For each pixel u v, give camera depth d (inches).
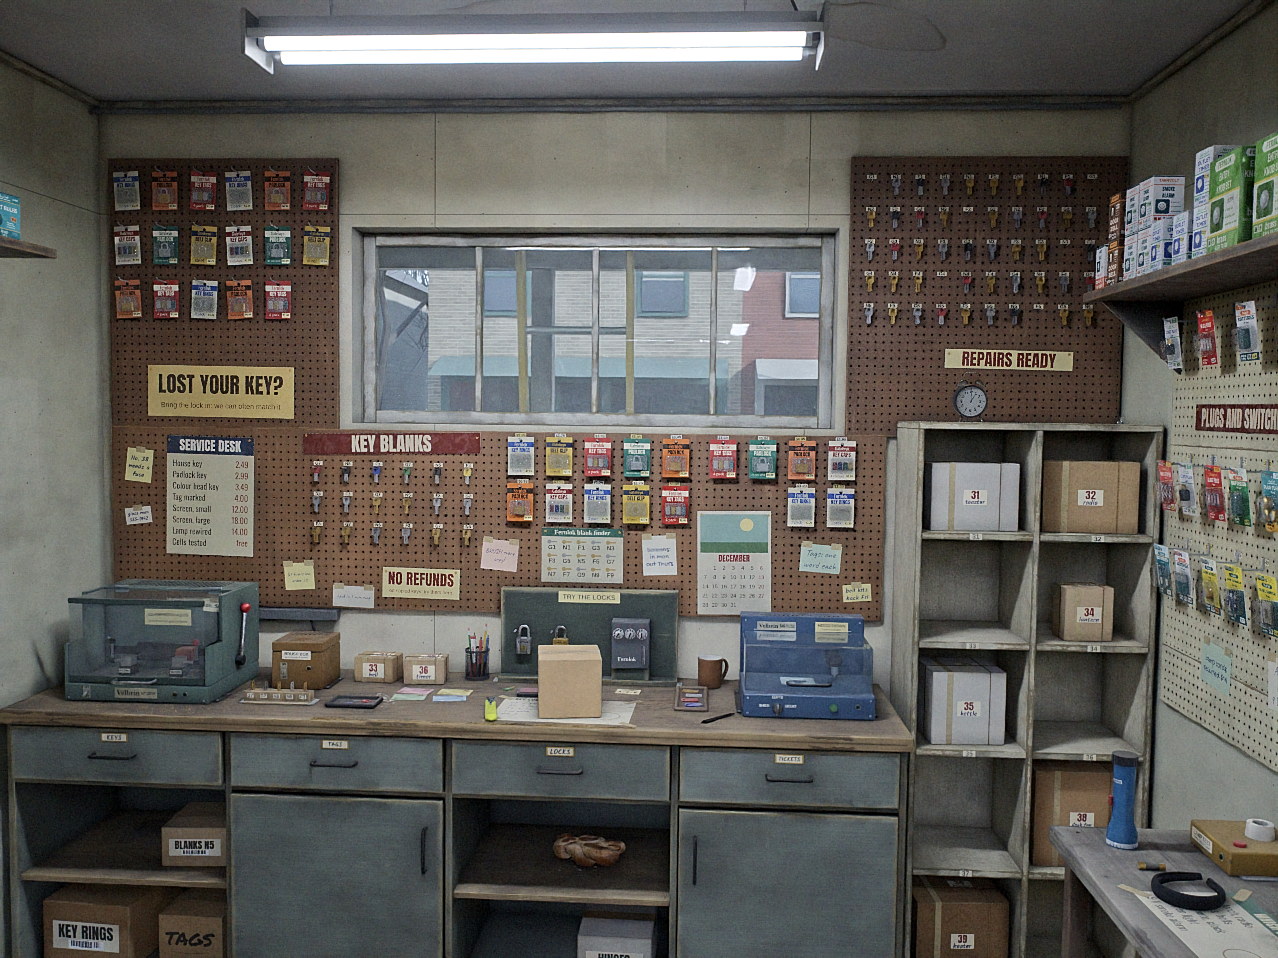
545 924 142.34
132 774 123.82
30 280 130.34
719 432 141.38
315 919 123.42
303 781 122.58
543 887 125.33
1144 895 81.20
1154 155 128.56
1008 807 133.24
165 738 123.32
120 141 144.21
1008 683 134.12
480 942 137.28
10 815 125.96
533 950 135.41
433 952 122.76
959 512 127.08
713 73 128.92
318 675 134.46
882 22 111.59
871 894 119.20
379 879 122.67
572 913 145.10
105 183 144.66
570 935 139.42
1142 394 130.97
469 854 132.17
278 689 128.86
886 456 140.20
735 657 142.93
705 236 144.72
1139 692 127.15
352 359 144.14
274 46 92.66
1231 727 106.31
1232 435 107.06
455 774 121.41
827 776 118.77
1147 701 125.12
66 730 124.02
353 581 144.81
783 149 138.81
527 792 121.01
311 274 142.80
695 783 119.74
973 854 132.19
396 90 137.34
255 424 144.43
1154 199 104.75
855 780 118.60
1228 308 108.31
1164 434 124.49
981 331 137.77
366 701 128.83
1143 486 126.96
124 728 123.75
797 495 139.15
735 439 140.52
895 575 138.54
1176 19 109.74
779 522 140.77
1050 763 131.01
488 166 141.31
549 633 141.33
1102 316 136.72
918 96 136.80
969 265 137.40
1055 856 128.72
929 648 140.31
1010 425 124.33
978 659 135.04
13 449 127.65
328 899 123.19
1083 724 138.06
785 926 120.02
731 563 141.35
